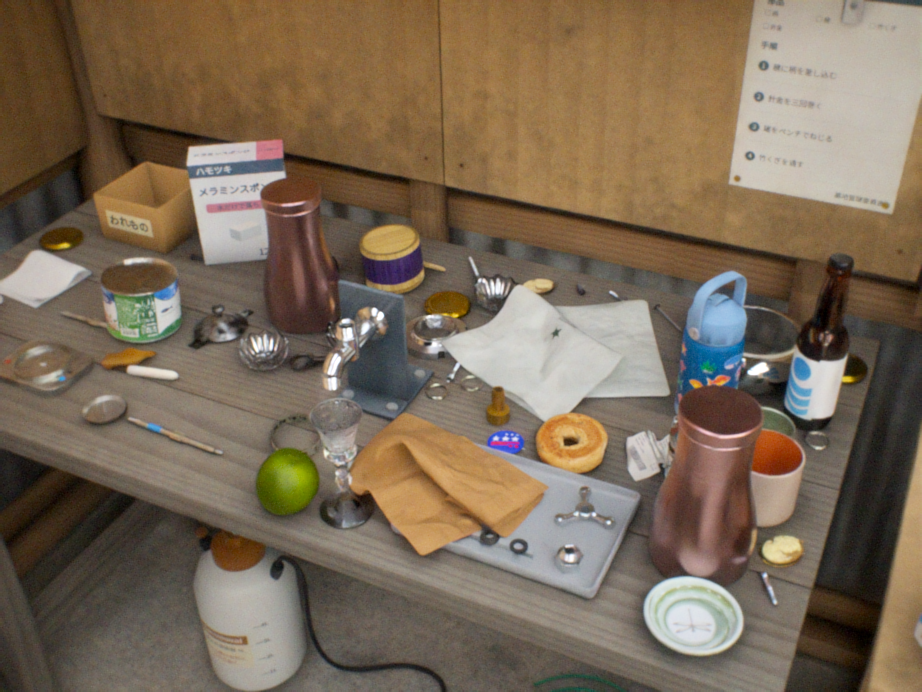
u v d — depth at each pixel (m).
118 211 1.677
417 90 1.568
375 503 1.216
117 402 1.368
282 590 1.858
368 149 1.667
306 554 1.186
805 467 1.252
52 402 1.380
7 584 1.728
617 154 1.480
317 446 1.290
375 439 1.250
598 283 1.589
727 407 1.029
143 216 1.658
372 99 1.612
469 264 1.641
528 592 1.105
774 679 1.012
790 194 1.399
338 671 1.993
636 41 1.380
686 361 1.276
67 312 1.538
